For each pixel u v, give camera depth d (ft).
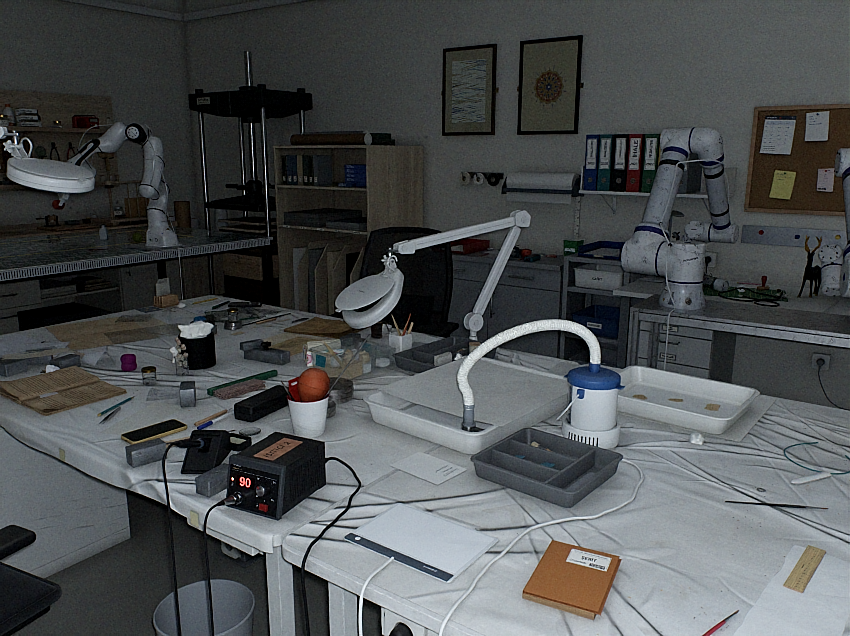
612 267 14.421
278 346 8.569
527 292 14.367
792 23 11.936
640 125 13.726
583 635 3.487
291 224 17.063
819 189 12.051
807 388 12.820
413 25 16.353
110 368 7.746
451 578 3.925
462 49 15.641
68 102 18.561
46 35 17.951
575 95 14.317
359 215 17.675
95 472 5.516
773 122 12.336
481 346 5.465
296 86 18.846
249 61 17.938
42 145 18.176
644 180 12.902
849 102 11.664
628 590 3.846
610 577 3.860
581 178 13.665
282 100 17.279
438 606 3.706
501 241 16.013
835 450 5.660
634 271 10.734
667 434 5.969
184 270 19.776
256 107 16.942
